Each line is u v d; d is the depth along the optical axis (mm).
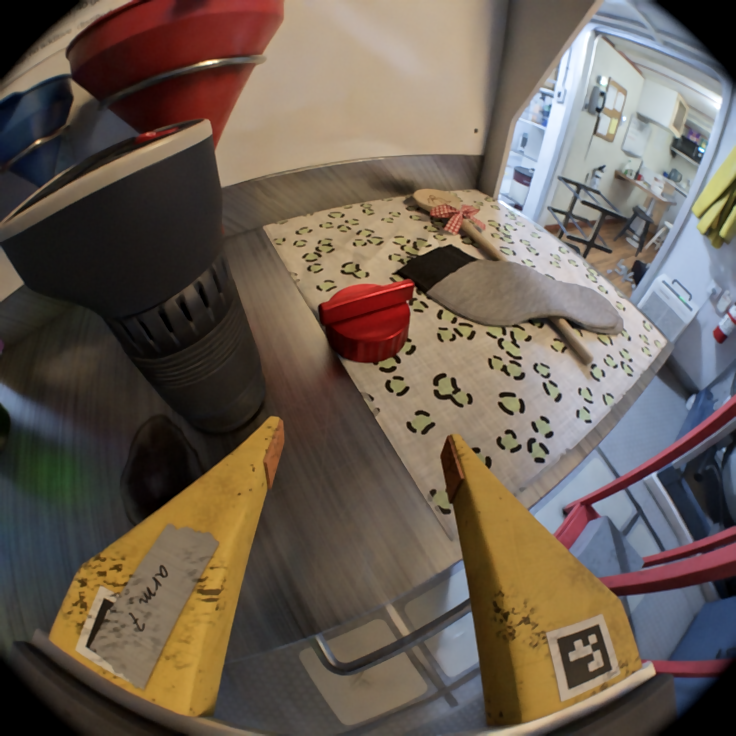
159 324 99
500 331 233
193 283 101
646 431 1200
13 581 82
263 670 655
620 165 2074
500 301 244
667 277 1248
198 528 61
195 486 72
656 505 961
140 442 167
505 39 219
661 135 1891
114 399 185
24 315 208
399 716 568
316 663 690
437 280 257
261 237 310
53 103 72
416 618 797
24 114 56
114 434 168
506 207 389
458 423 185
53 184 53
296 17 152
